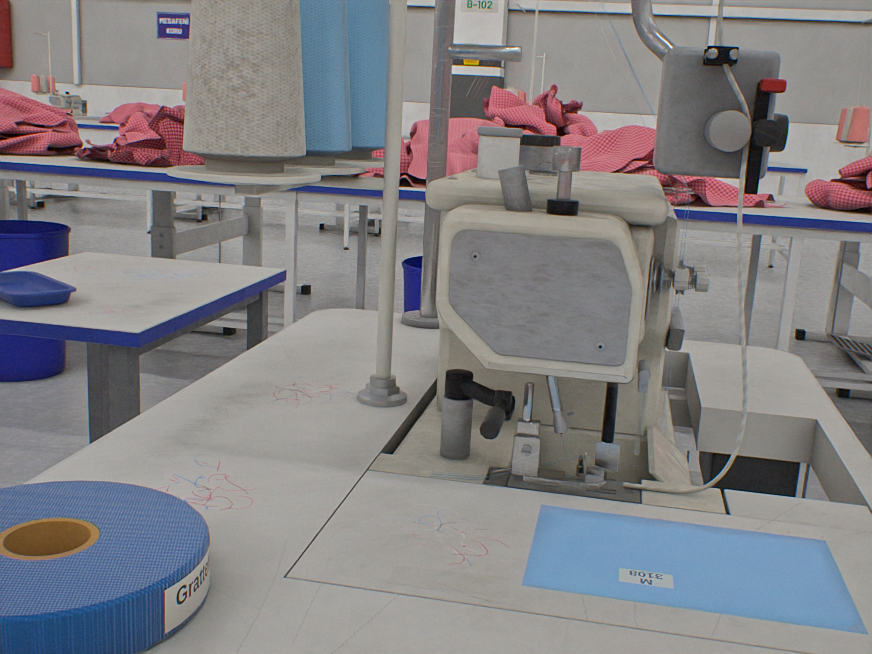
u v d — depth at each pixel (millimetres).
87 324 1270
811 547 567
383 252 777
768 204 3083
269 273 1718
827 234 2715
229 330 4185
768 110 604
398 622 461
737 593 507
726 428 840
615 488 643
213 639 438
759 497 642
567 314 604
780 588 515
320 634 447
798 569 538
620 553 546
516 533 566
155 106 7520
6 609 396
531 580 508
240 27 612
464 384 675
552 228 597
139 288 1523
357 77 840
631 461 775
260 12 613
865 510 629
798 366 1002
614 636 459
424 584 499
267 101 625
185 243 4432
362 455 678
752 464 852
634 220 633
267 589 485
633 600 494
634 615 480
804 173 6163
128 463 640
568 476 660
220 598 474
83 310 1349
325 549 532
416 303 3018
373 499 604
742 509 620
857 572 540
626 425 769
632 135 3041
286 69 631
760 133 566
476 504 605
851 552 565
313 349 963
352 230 7825
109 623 408
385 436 720
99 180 3106
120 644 414
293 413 762
